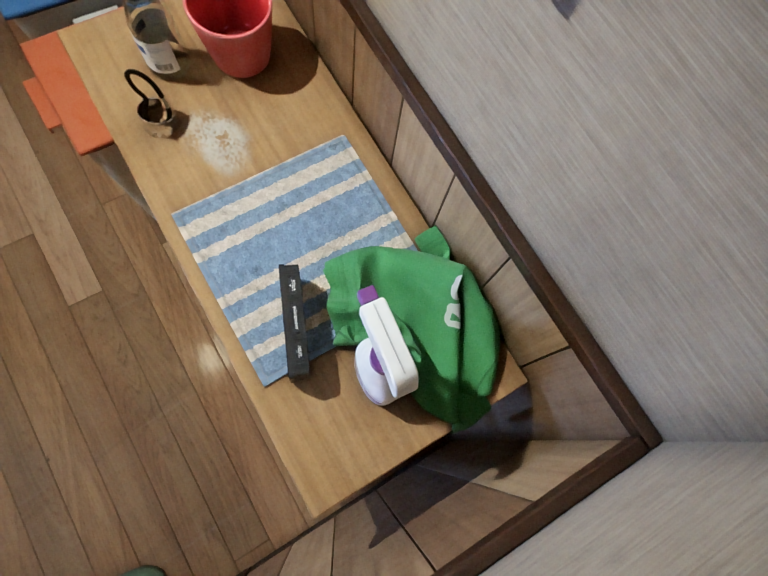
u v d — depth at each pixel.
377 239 0.684
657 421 0.465
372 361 0.485
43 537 1.231
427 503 0.760
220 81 0.731
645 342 0.424
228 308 0.641
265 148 0.709
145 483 1.282
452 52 0.467
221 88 0.728
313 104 0.735
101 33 0.733
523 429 0.777
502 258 0.561
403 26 0.522
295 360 0.576
